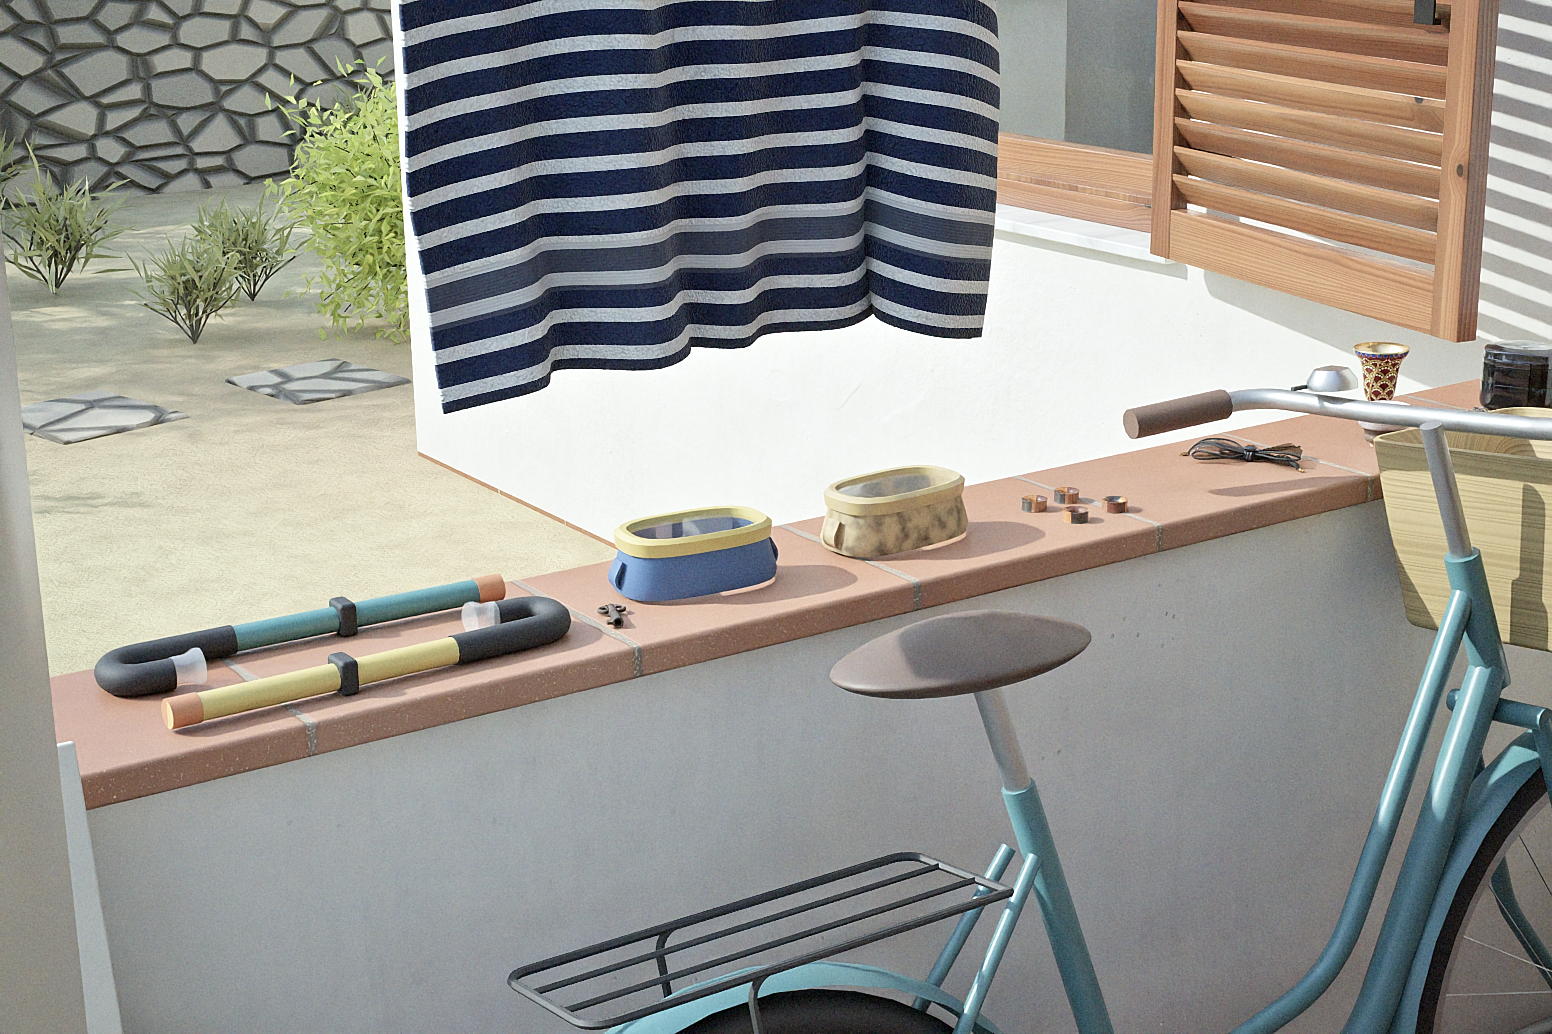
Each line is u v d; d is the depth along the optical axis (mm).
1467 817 2383
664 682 2085
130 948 1857
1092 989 2114
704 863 2156
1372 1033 2322
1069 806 2400
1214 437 2679
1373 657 2611
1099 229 3873
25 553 99
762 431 4777
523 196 1827
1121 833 2452
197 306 7490
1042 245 3956
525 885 2052
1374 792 2665
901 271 2006
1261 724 2534
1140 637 2402
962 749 2301
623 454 5271
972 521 2381
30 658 99
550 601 2081
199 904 1882
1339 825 2644
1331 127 3197
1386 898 2721
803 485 4685
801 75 1959
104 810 1819
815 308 2012
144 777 1815
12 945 96
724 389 4870
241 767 1858
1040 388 4024
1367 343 2740
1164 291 3729
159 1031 1888
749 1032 1908
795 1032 1936
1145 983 2525
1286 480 2506
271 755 1870
